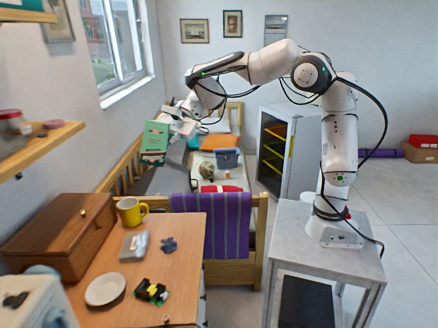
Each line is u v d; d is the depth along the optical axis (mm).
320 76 716
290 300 1258
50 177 985
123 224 994
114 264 841
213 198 1239
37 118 919
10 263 739
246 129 3203
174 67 2838
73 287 764
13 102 815
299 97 3038
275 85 2964
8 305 411
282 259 918
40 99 935
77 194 969
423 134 3313
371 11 2647
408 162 3188
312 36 2738
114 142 1565
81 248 787
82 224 817
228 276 1513
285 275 1388
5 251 718
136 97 1968
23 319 400
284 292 1297
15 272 757
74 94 1149
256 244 1396
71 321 522
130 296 739
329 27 2703
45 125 786
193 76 913
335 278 891
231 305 1492
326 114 806
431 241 1967
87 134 1255
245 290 1580
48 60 980
